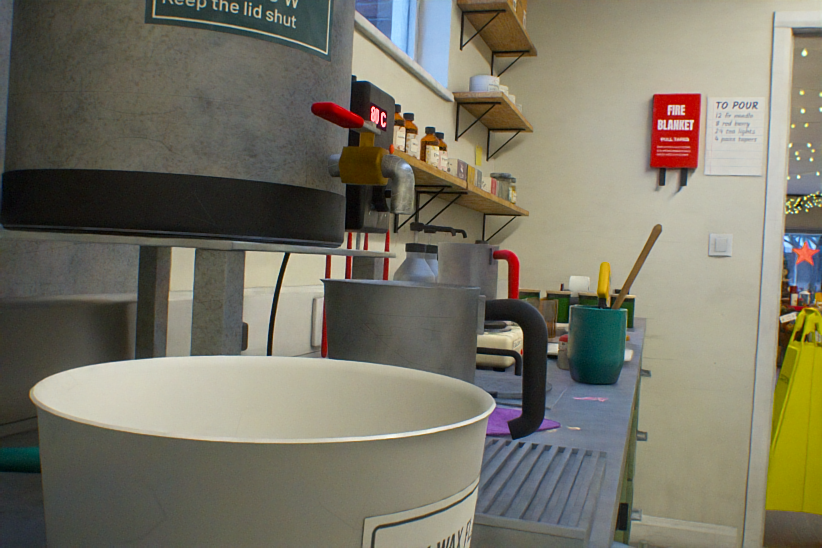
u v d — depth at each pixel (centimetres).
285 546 26.4
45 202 54.5
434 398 41.9
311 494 26.5
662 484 299.0
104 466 26.9
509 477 58.1
